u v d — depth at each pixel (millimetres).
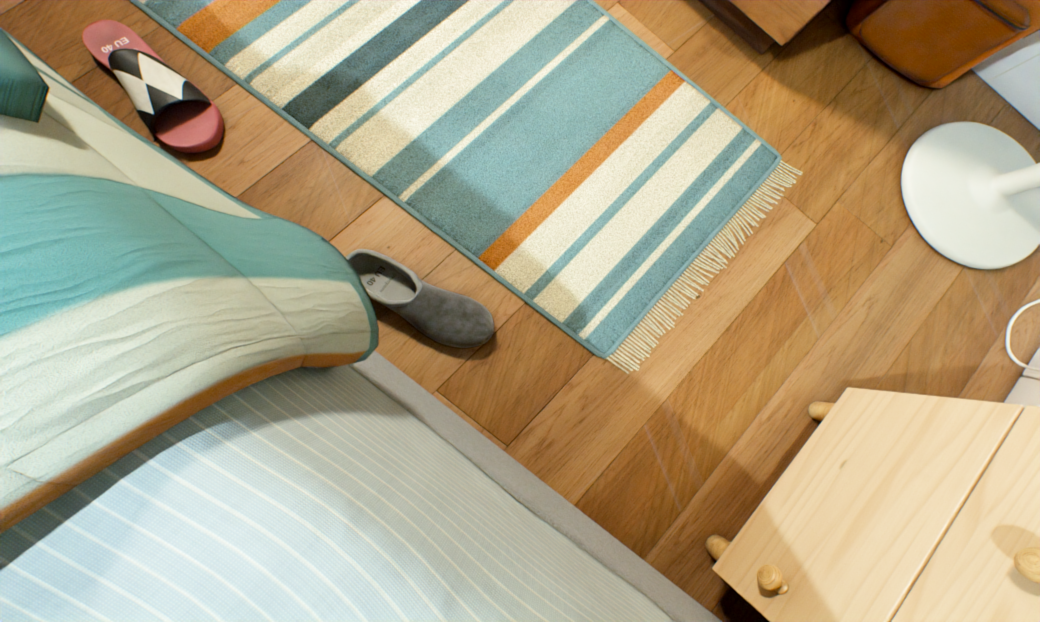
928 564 469
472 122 806
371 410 322
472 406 748
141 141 307
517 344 774
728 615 773
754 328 854
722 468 807
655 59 891
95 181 204
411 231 769
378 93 784
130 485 176
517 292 780
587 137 840
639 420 792
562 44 857
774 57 947
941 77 957
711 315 843
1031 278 984
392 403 388
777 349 857
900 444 603
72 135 221
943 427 575
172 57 741
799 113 939
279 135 753
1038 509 435
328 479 208
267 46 761
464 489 314
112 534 174
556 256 798
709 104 898
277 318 230
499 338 771
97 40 699
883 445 622
